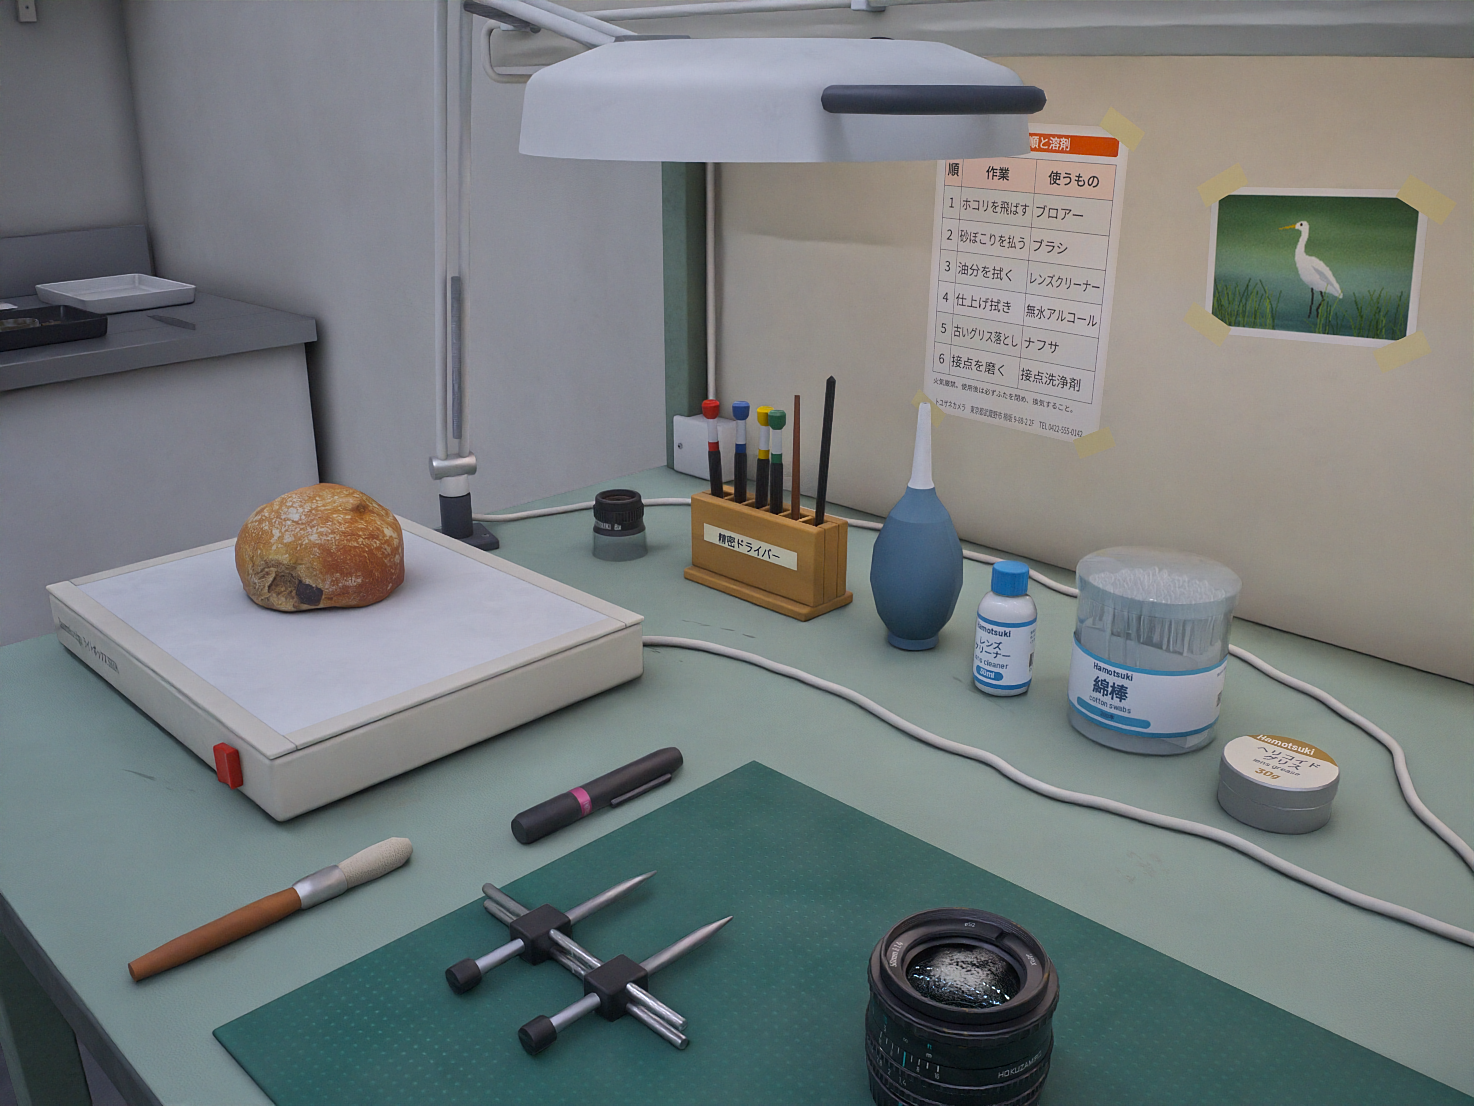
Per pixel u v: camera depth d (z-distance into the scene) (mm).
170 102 1897
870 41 401
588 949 512
